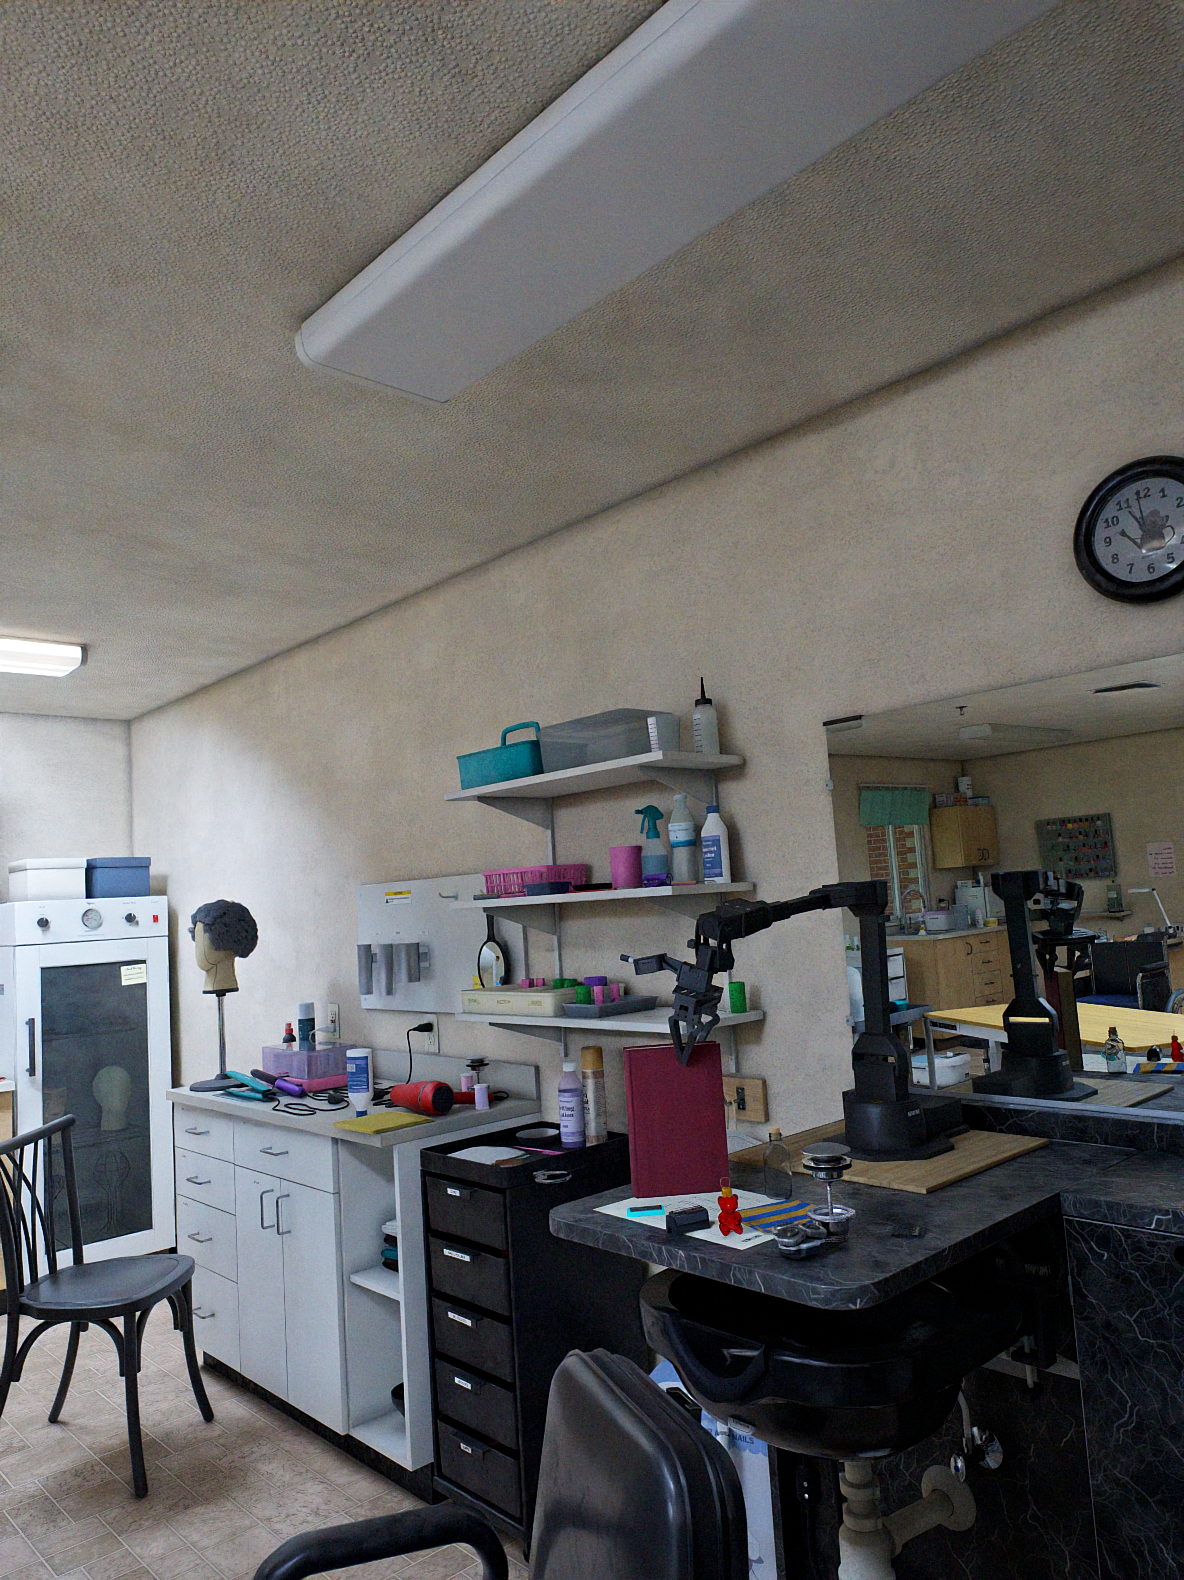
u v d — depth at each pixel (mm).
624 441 2406
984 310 1946
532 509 2782
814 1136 1980
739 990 2374
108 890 4585
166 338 1871
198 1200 3434
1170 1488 1457
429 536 2934
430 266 1582
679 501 2633
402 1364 2899
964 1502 1717
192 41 1248
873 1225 1470
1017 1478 1669
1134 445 1862
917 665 2156
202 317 1814
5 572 3010
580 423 2302
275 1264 3054
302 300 1782
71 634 3670
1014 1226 1481
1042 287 1882
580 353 2009
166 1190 4566
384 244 1647
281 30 1241
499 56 1298
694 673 2587
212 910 3567
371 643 3646
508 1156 2576
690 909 2427
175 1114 3577
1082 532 1882
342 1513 2607
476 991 2743
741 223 1650
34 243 1593
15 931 4292
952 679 2100
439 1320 2547
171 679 4420
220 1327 3302
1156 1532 1469
